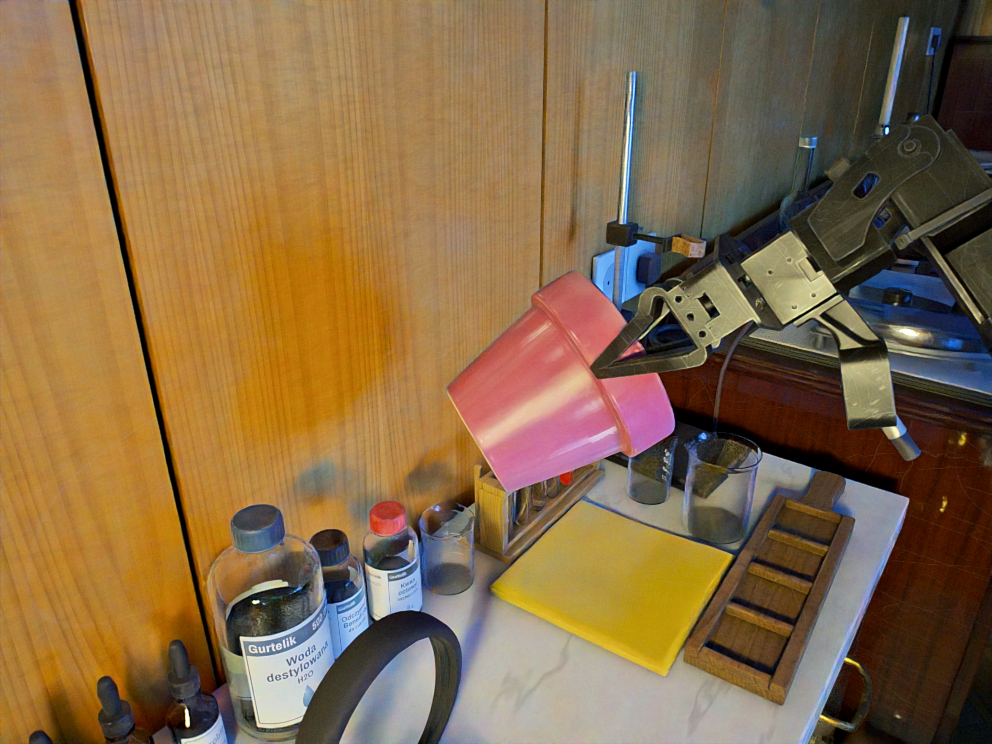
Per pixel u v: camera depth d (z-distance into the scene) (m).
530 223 0.829
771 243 0.417
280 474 0.625
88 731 0.537
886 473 0.966
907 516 0.968
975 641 0.983
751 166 1.351
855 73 1.769
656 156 1.036
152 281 0.492
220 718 0.525
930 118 0.373
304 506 0.657
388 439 0.726
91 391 0.477
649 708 0.579
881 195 0.376
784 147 1.476
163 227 0.489
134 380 0.499
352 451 0.689
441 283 0.732
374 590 0.641
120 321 0.481
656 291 0.425
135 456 0.514
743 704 0.582
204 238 0.515
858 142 1.962
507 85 0.737
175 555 0.561
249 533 0.496
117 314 0.478
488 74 0.710
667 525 0.797
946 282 0.390
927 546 0.964
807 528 0.773
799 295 0.416
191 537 0.570
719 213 1.281
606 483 0.872
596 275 0.965
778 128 1.419
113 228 0.463
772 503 0.799
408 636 0.459
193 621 0.590
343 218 0.611
